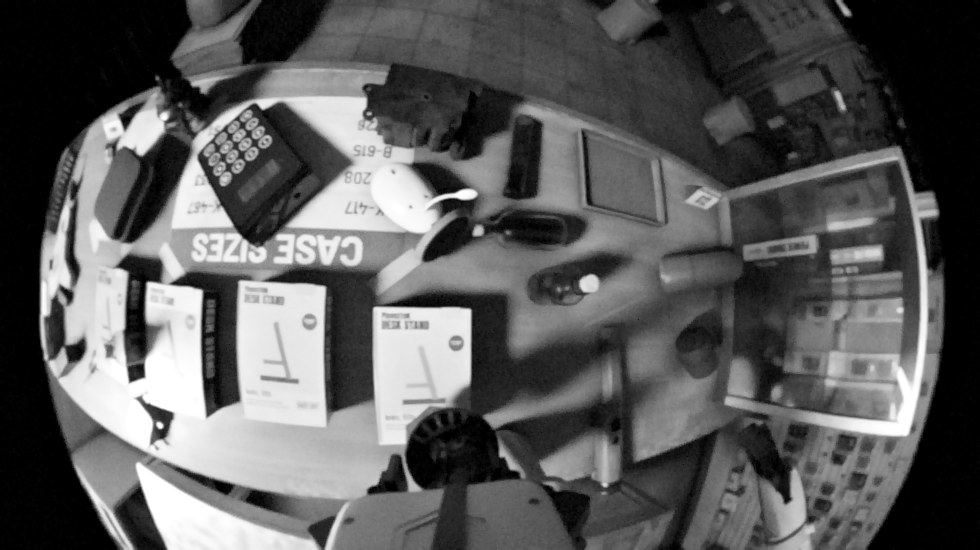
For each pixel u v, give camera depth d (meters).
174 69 0.547
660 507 0.576
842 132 1.592
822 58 0.903
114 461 0.249
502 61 1.369
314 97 0.270
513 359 0.339
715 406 0.478
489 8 1.363
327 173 0.278
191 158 0.216
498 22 1.376
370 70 0.292
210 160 0.209
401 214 0.269
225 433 0.226
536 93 1.425
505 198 0.343
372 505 0.110
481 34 1.337
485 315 0.330
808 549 0.118
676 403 0.432
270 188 0.229
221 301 0.236
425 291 0.310
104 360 0.129
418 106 0.259
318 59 1.052
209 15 0.402
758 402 0.374
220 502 0.277
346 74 0.283
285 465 0.249
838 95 1.021
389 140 0.286
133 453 0.374
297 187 0.244
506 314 0.338
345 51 1.097
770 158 2.620
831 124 1.660
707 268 0.348
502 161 0.343
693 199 0.448
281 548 0.286
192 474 0.663
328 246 0.279
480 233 0.307
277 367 0.224
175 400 0.178
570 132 0.379
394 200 0.266
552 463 0.352
